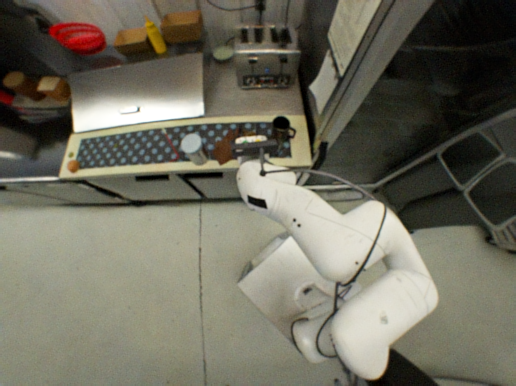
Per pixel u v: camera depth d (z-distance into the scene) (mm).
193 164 883
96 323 1428
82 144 907
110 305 1478
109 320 1441
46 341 1388
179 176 1074
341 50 525
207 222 1721
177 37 822
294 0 840
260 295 741
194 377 1345
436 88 609
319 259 250
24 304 1460
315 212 295
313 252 262
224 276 1601
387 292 230
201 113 940
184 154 895
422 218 1340
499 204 1029
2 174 857
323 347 335
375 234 240
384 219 246
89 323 1426
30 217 1671
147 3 803
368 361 196
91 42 789
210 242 1675
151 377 1331
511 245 1488
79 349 1372
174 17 814
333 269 236
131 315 1466
